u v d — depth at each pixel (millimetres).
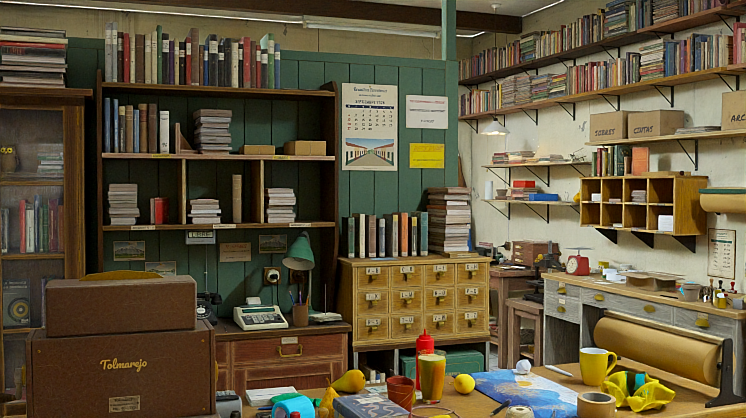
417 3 6507
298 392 2242
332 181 3586
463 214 3848
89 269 3423
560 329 5662
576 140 6205
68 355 1494
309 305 3613
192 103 3562
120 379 1531
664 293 4569
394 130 3926
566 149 6342
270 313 3450
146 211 3504
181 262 3568
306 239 3462
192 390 1583
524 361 2436
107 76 3202
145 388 1549
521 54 6668
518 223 7100
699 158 4899
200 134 3350
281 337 3323
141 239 3500
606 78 5514
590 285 5050
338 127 3550
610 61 5499
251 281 3690
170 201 3541
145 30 6792
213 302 3512
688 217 4785
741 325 3884
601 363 2294
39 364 1475
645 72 5092
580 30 5788
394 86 3918
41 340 1475
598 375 2298
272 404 2114
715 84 4757
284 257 3386
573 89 5878
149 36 3255
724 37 4433
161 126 3294
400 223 3726
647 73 5077
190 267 3584
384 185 3921
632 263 5549
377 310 3494
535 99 6437
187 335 1576
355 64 3844
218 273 3632
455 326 3640
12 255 2969
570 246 6301
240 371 3266
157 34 3270
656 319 4456
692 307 4154
